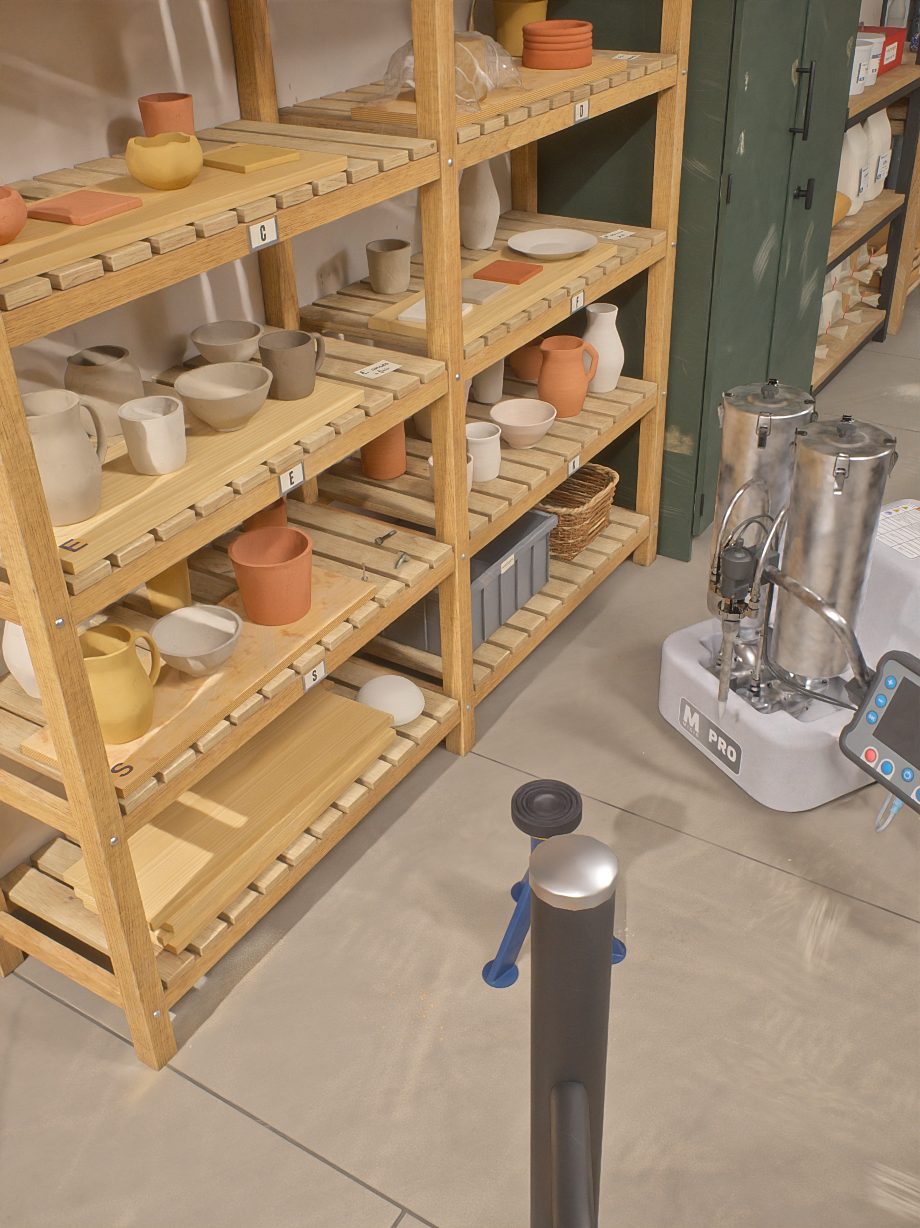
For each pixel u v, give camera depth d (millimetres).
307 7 2090
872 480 1998
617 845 2259
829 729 2231
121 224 1414
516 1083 1837
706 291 2739
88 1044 1919
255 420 1797
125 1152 1759
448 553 2207
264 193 1569
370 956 2053
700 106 2552
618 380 2846
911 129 3992
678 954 2037
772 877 2179
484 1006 1959
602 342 2717
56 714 1513
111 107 1800
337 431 1833
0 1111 1822
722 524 2070
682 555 3112
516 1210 1668
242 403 1709
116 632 1712
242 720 1814
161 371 2030
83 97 1754
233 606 2024
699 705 2398
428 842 2281
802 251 3147
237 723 1807
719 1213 1656
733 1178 1698
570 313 2361
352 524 2290
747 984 1981
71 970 1895
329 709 2269
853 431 2012
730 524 2257
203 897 1901
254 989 2001
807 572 2105
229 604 2030
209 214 1499
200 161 1536
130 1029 1850
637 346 2899
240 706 1820
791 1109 1786
